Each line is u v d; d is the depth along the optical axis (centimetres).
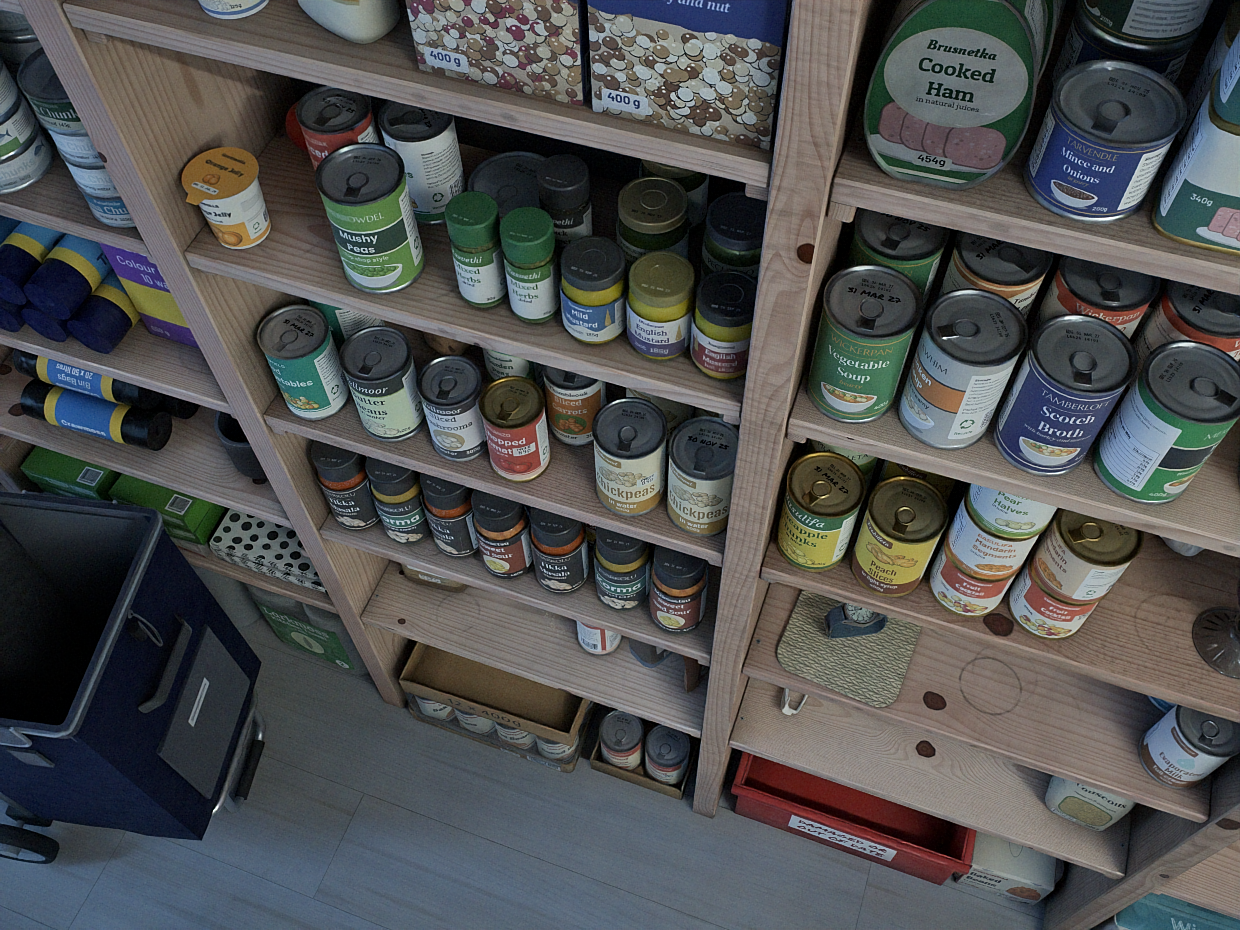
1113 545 97.0
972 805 151.5
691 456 108.6
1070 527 98.1
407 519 139.7
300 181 108.8
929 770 154.2
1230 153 61.1
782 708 159.1
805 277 77.6
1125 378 80.4
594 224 104.8
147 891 183.7
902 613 111.1
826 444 109.9
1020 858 172.8
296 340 117.7
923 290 91.1
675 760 182.6
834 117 66.1
